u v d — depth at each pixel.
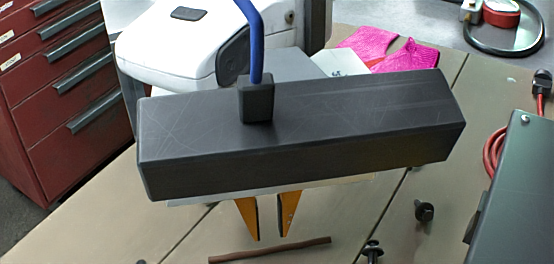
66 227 0.399
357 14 0.779
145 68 0.215
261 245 0.377
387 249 0.365
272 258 0.366
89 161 1.600
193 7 0.229
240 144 0.160
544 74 0.515
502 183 0.244
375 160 0.179
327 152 0.168
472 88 0.544
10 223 1.618
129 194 0.432
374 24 0.745
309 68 0.197
